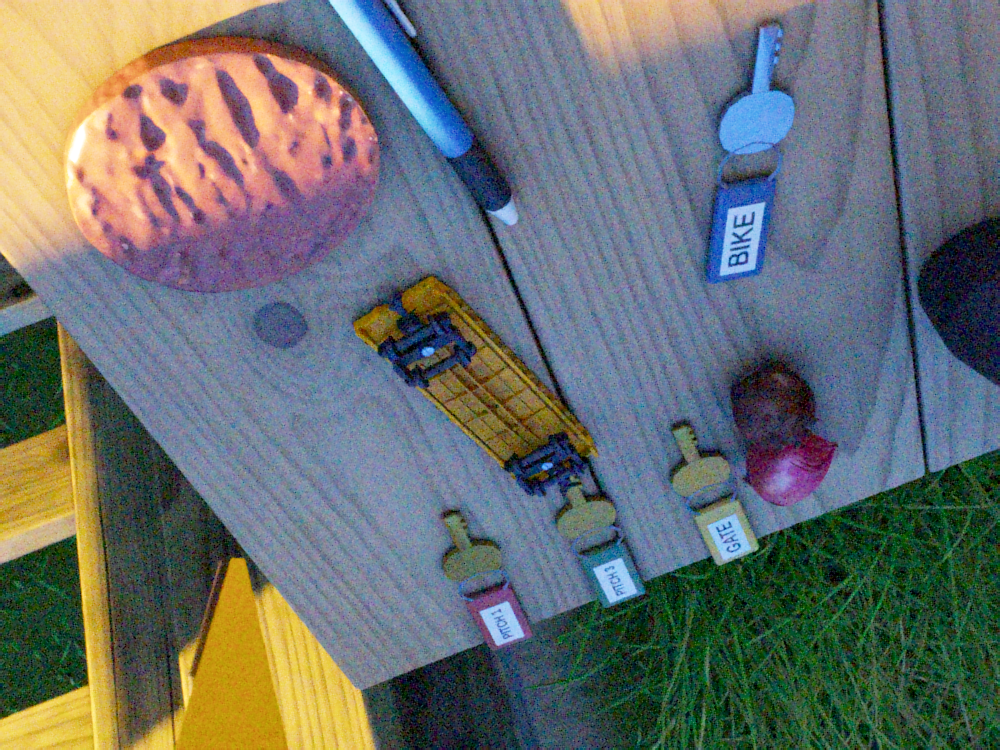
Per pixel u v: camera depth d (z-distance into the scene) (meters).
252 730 0.233
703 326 0.568
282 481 0.570
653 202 0.513
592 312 0.546
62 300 0.477
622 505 0.641
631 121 0.483
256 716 0.236
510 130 0.473
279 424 0.546
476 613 0.665
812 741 2.573
